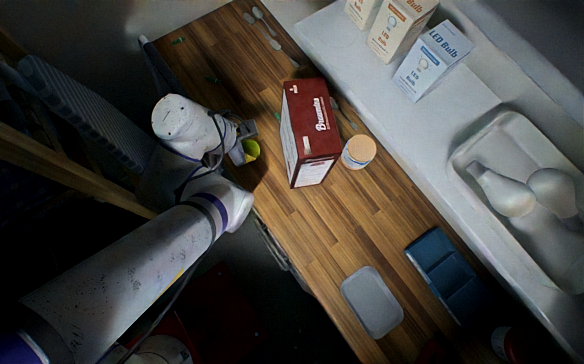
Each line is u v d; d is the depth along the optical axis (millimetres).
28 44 851
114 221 1775
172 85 901
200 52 1086
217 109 1023
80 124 736
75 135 787
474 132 553
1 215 634
